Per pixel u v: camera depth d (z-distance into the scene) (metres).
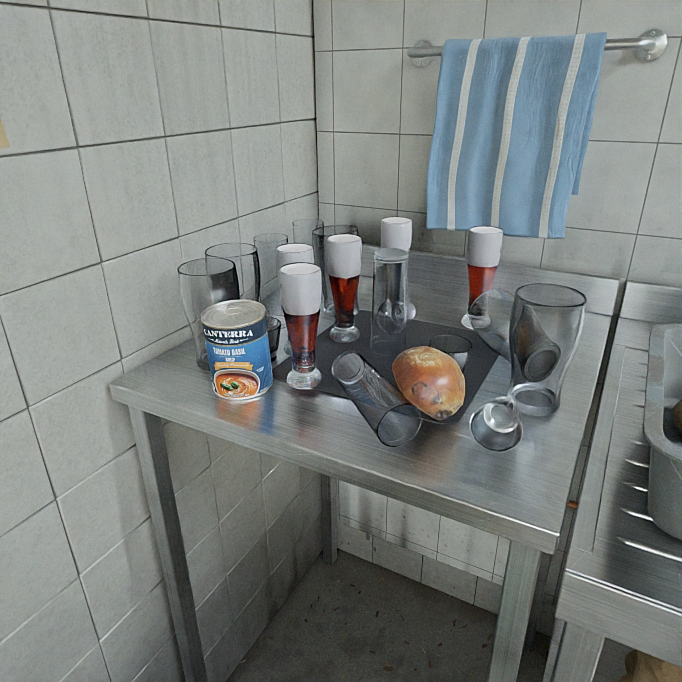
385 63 1.038
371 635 1.410
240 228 1.015
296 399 0.753
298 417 0.713
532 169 0.912
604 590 0.473
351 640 1.398
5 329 0.663
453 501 0.573
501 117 0.895
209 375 0.818
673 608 0.452
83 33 0.673
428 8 0.966
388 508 1.490
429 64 1.001
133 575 0.946
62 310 0.723
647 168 0.900
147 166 0.799
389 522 1.508
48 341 0.714
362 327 0.962
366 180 1.149
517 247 1.052
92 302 0.762
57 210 0.689
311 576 1.580
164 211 0.844
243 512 1.223
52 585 0.798
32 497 0.739
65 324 0.731
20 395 0.694
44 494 0.755
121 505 0.888
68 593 0.827
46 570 0.783
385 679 1.306
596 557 0.499
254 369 0.741
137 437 0.844
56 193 0.683
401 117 1.063
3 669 0.753
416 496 0.595
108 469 0.848
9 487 0.706
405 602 1.498
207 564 1.139
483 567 1.407
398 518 1.486
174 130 0.830
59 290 0.713
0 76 0.599
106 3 0.691
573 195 0.969
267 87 1.003
